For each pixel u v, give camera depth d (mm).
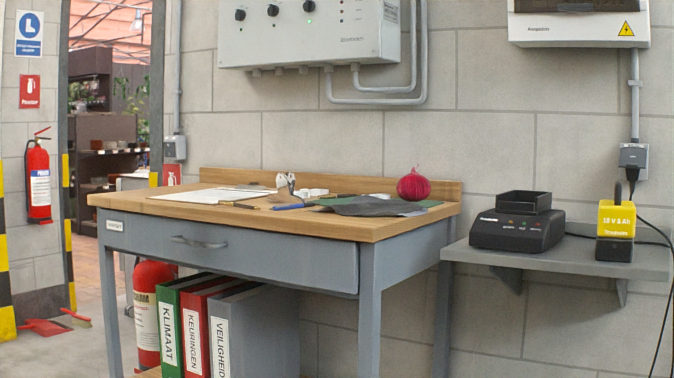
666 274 952
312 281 1168
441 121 1474
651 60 1184
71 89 11676
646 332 1231
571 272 1050
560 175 1325
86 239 5977
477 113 1422
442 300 1459
